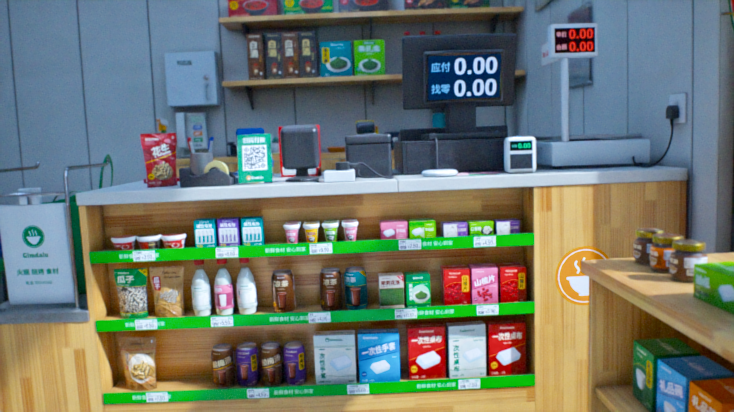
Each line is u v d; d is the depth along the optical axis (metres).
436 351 1.774
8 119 3.493
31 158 3.520
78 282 1.907
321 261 1.822
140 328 1.714
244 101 3.506
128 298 1.745
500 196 1.810
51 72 3.468
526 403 1.762
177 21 3.450
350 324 1.845
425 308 1.722
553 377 1.755
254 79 3.312
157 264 1.815
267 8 3.257
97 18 3.440
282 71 3.313
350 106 3.520
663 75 1.828
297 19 3.232
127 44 3.459
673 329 1.384
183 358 1.848
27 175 3.530
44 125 3.501
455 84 1.876
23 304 1.760
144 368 1.767
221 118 3.515
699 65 1.630
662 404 1.192
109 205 1.793
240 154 1.738
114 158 3.529
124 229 1.802
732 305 0.928
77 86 3.480
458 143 1.851
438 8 3.283
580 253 1.715
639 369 1.298
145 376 1.769
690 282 1.136
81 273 1.903
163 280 1.752
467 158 1.856
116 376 1.838
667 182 1.698
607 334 1.382
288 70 3.313
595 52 1.806
